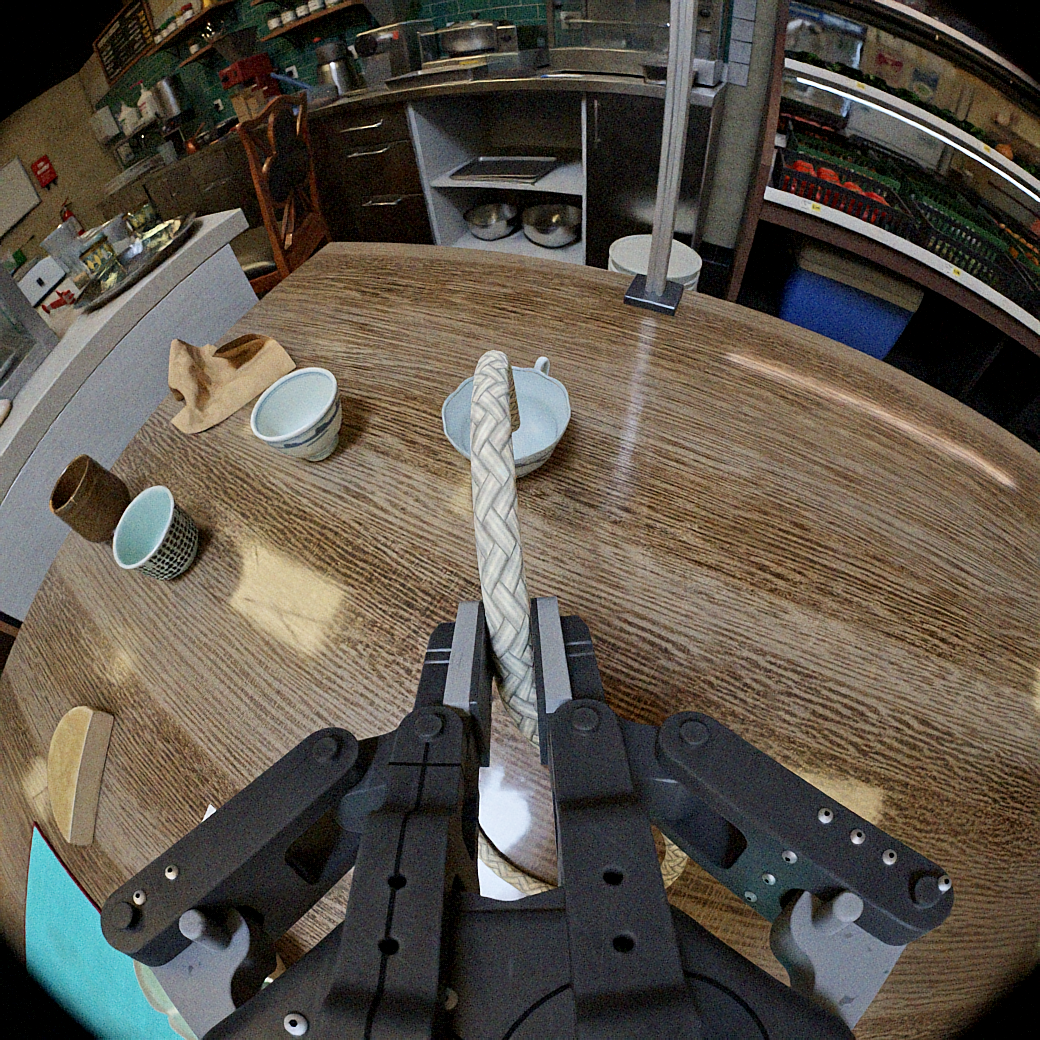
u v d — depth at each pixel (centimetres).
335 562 33.0
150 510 32.5
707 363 40.9
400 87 105.8
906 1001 11.7
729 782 5.8
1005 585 26.9
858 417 37.0
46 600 32.8
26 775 22.5
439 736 7.0
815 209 84.1
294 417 37.7
